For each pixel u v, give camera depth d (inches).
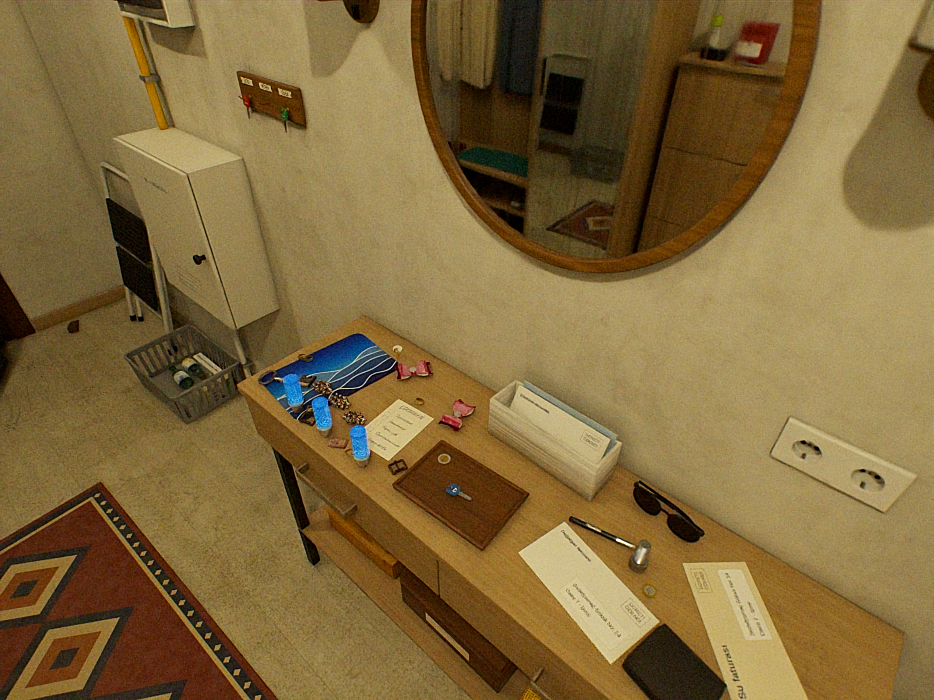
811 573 36.06
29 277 102.94
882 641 33.00
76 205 103.76
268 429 50.76
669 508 40.23
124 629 63.09
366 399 48.81
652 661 31.19
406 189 44.94
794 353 29.88
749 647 32.55
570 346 40.94
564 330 40.57
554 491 41.28
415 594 54.10
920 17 20.61
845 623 33.81
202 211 59.86
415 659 61.21
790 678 31.25
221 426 88.47
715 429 35.74
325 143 49.37
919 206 23.29
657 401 37.87
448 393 49.57
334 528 64.55
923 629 32.56
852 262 25.95
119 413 90.43
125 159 66.02
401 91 40.13
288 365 52.11
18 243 99.40
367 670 60.25
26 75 90.47
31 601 65.49
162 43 60.77
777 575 36.23
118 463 82.27
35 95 92.42
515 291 42.08
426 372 50.59
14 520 74.37
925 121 21.89
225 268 64.90
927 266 24.09
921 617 32.28
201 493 78.24
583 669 31.54
